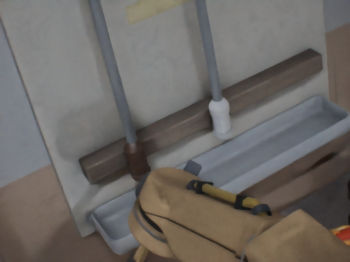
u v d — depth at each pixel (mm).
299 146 856
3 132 731
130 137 746
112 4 711
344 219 984
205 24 728
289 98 916
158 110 809
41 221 813
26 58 688
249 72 856
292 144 898
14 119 731
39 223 813
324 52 911
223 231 404
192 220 439
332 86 974
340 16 918
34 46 686
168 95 806
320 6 868
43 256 840
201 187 447
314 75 921
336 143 1040
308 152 871
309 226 362
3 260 810
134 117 795
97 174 772
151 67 775
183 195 454
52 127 743
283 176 1009
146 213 481
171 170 512
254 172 834
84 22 704
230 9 795
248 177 833
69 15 691
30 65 694
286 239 357
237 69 844
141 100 789
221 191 424
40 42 688
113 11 716
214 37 802
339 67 964
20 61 686
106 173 778
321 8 871
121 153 776
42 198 799
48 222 820
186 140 854
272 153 890
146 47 759
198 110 816
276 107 911
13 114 727
